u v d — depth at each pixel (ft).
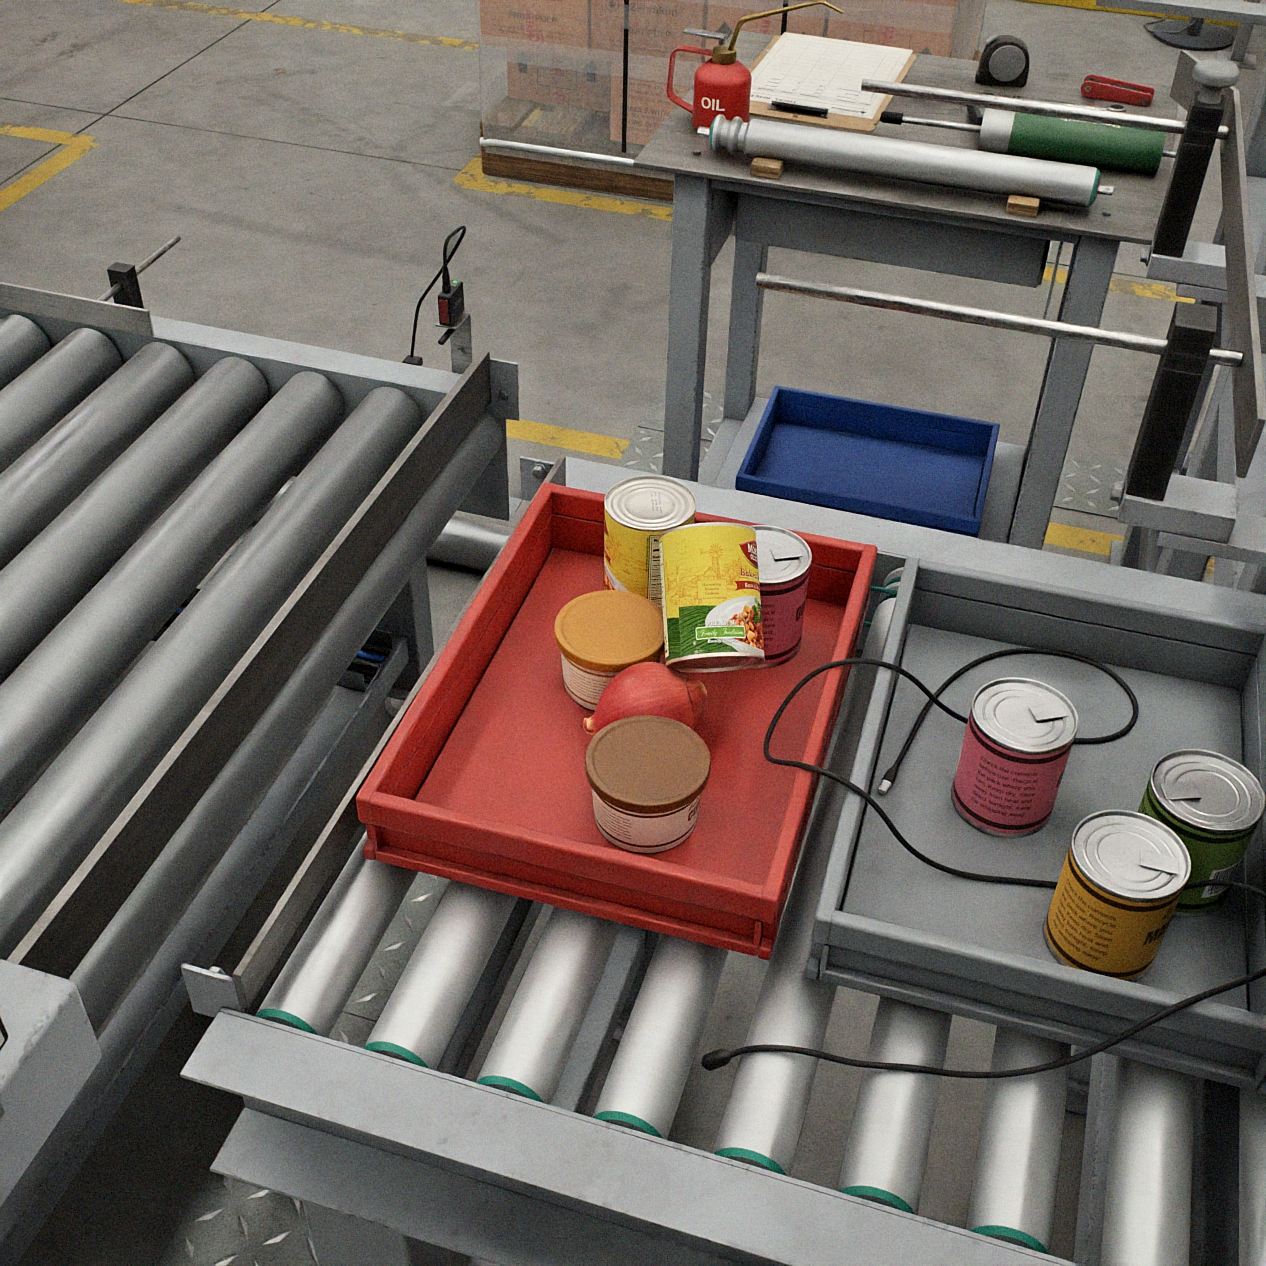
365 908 3.460
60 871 4.740
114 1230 5.768
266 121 13.934
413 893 7.033
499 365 6.521
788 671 4.019
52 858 4.719
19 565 5.731
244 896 6.352
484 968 3.452
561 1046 3.221
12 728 5.095
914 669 4.036
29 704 5.178
